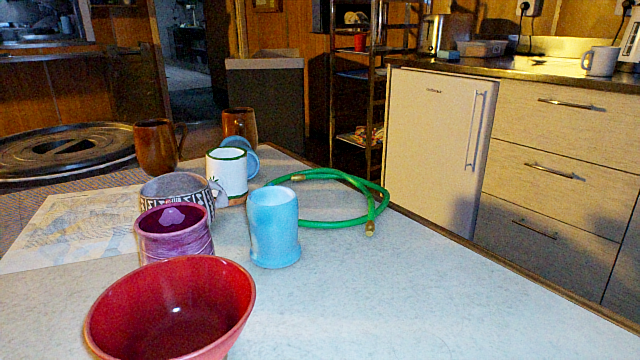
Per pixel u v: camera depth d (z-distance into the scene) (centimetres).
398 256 59.5
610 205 126.5
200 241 49.1
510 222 157.7
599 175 127.1
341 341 44.1
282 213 53.9
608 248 130.0
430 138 180.7
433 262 57.9
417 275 55.1
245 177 76.1
